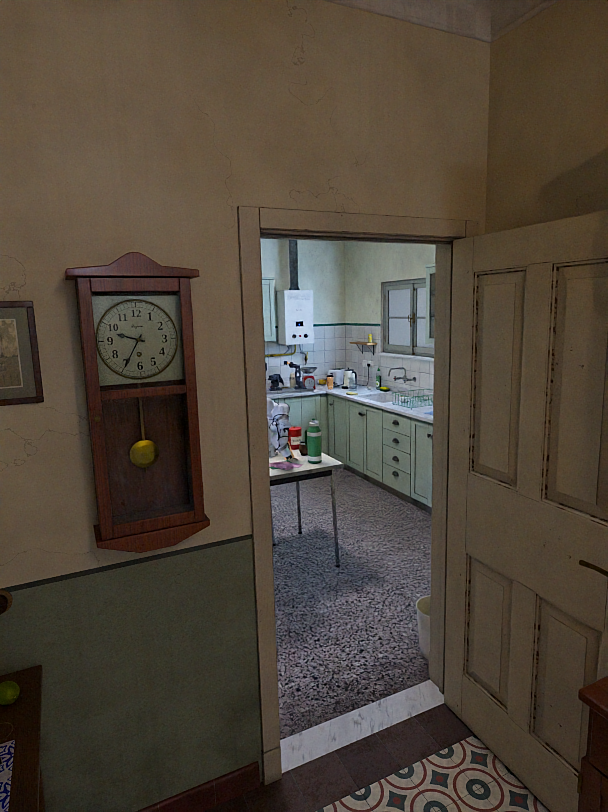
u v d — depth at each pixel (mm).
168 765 1834
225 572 1827
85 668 1661
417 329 5395
